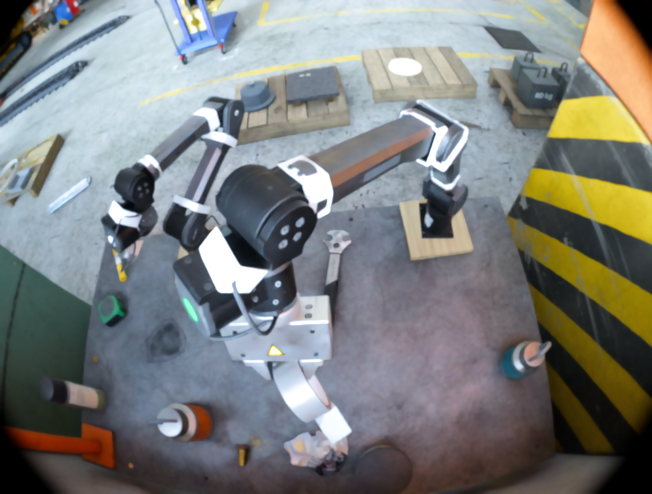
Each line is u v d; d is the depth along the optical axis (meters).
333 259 0.785
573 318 0.622
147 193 0.559
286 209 0.249
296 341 0.361
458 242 0.766
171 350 0.728
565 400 0.615
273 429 0.620
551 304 0.731
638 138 0.354
